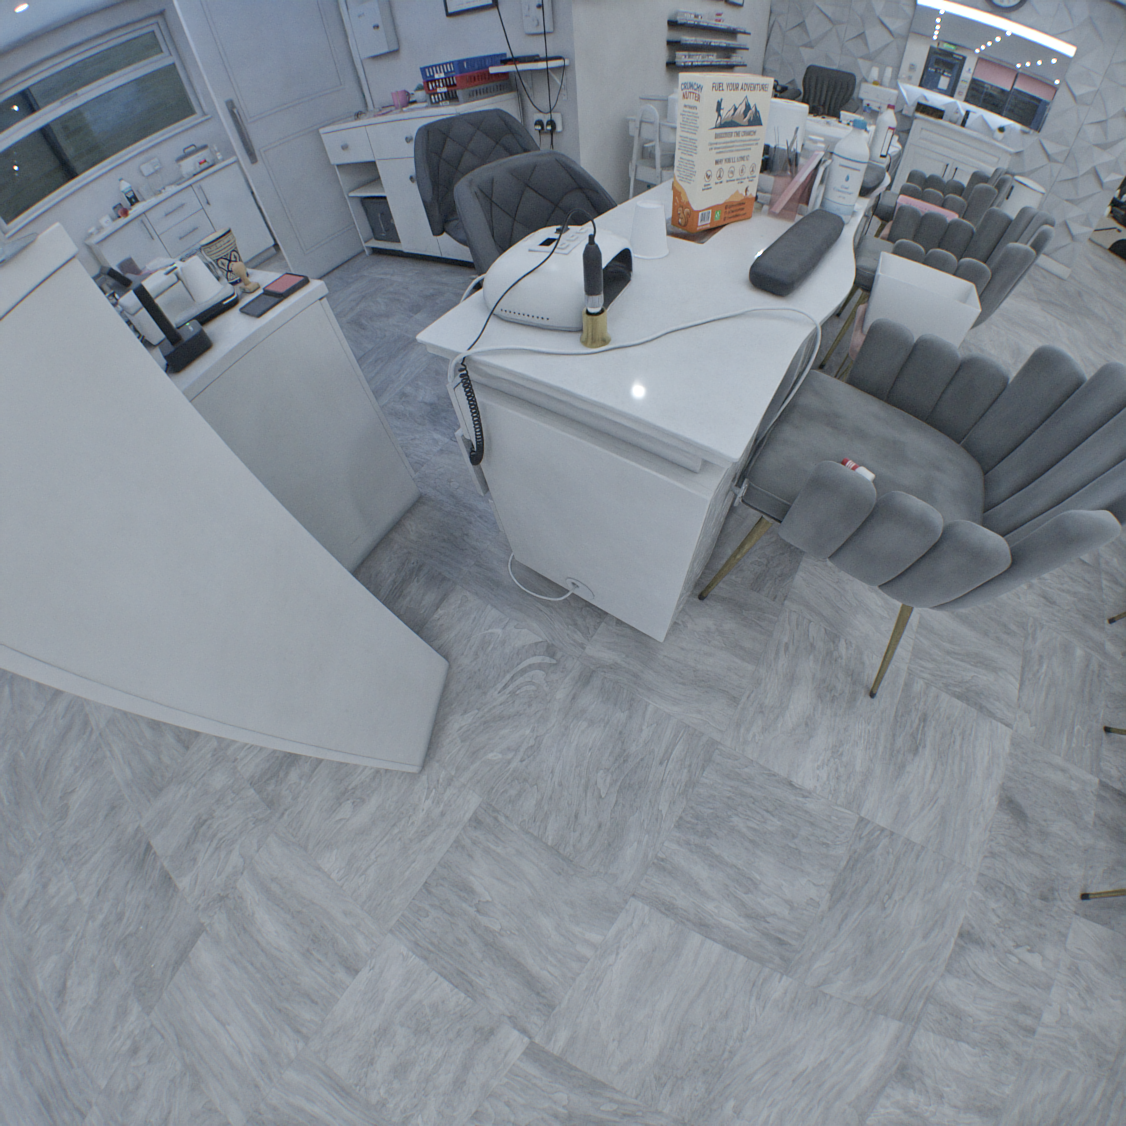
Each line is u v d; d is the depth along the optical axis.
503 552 1.300
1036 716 0.937
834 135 0.995
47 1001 0.508
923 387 0.858
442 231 1.578
